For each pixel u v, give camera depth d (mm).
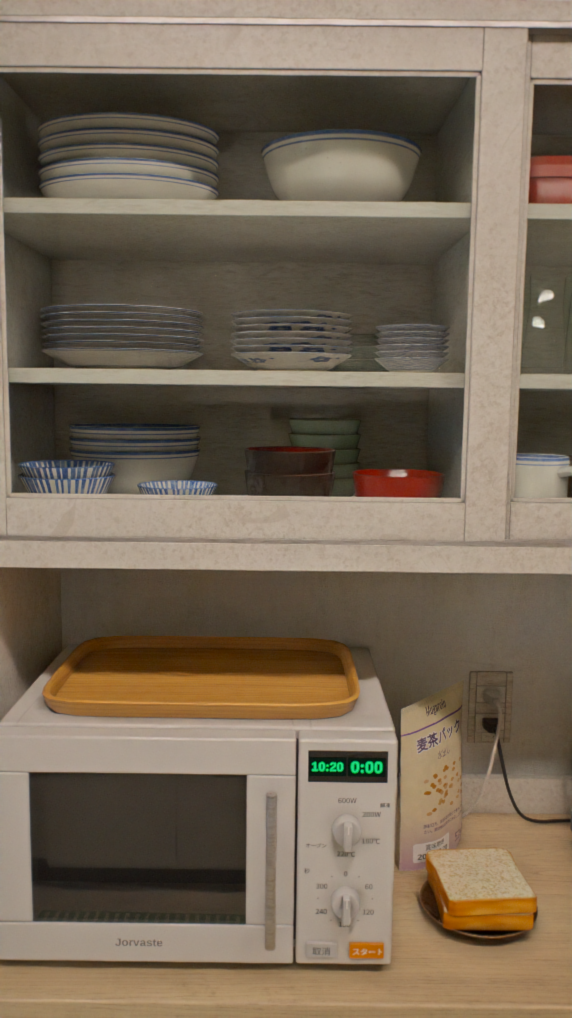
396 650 1444
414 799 1258
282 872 1020
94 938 1032
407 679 1451
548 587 1429
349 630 1440
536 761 1469
